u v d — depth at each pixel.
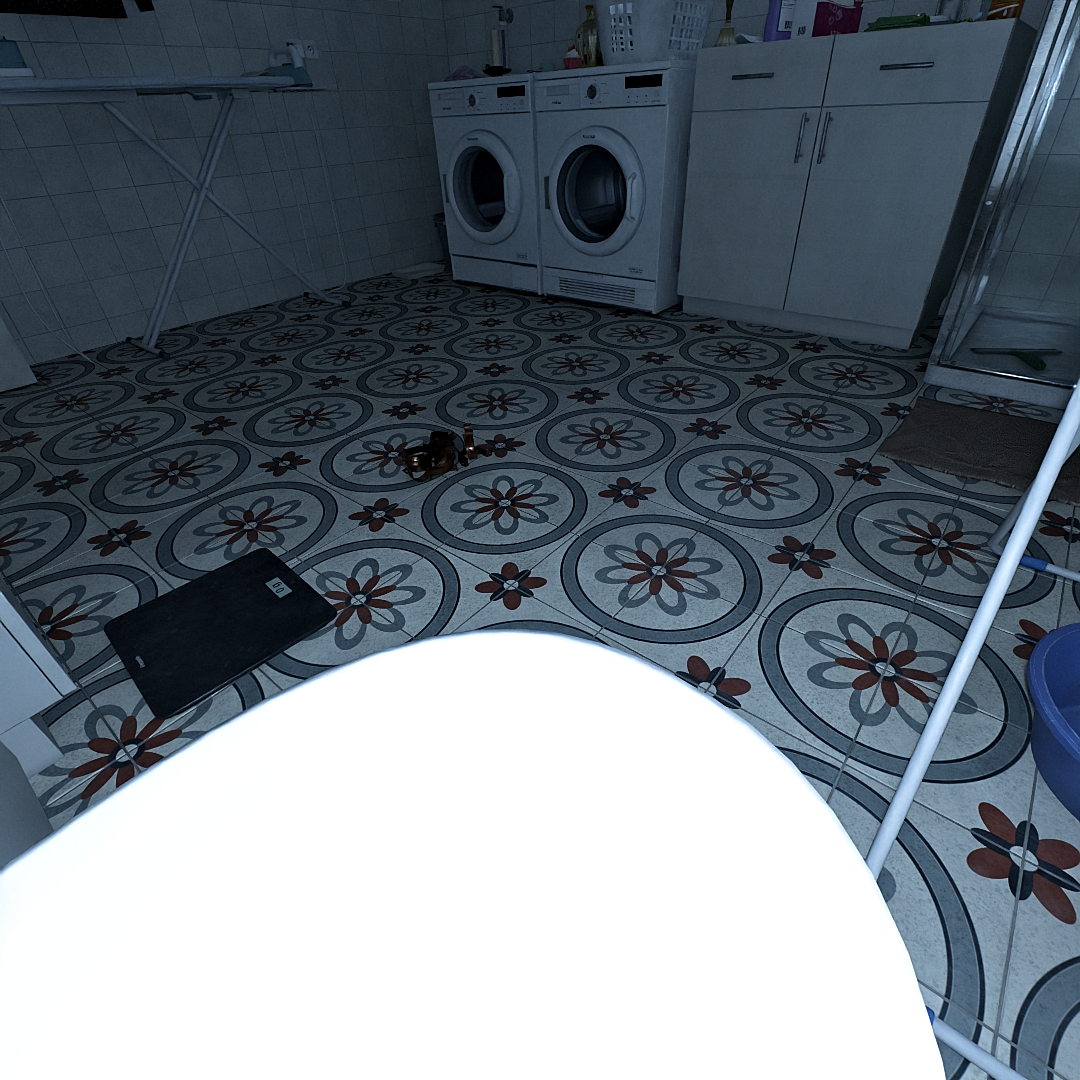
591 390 1.817
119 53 2.133
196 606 1.031
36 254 2.150
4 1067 0.194
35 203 2.100
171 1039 0.198
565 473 1.407
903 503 1.248
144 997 0.209
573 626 0.989
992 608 0.570
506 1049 0.193
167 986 0.211
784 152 1.914
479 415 1.699
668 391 1.788
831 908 0.227
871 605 1.001
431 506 1.311
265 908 0.231
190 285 2.579
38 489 1.446
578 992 0.205
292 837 0.255
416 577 1.111
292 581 1.078
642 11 1.922
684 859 0.242
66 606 1.081
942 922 0.612
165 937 0.225
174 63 2.267
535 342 2.219
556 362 2.033
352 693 0.322
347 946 0.220
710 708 0.308
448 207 2.817
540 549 1.167
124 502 1.378
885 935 0.223
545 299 2.725
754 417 1.617
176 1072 0.191
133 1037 0.199
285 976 0.212
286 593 1.050
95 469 1.522
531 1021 0.199
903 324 1.934
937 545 1.130
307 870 0.243
